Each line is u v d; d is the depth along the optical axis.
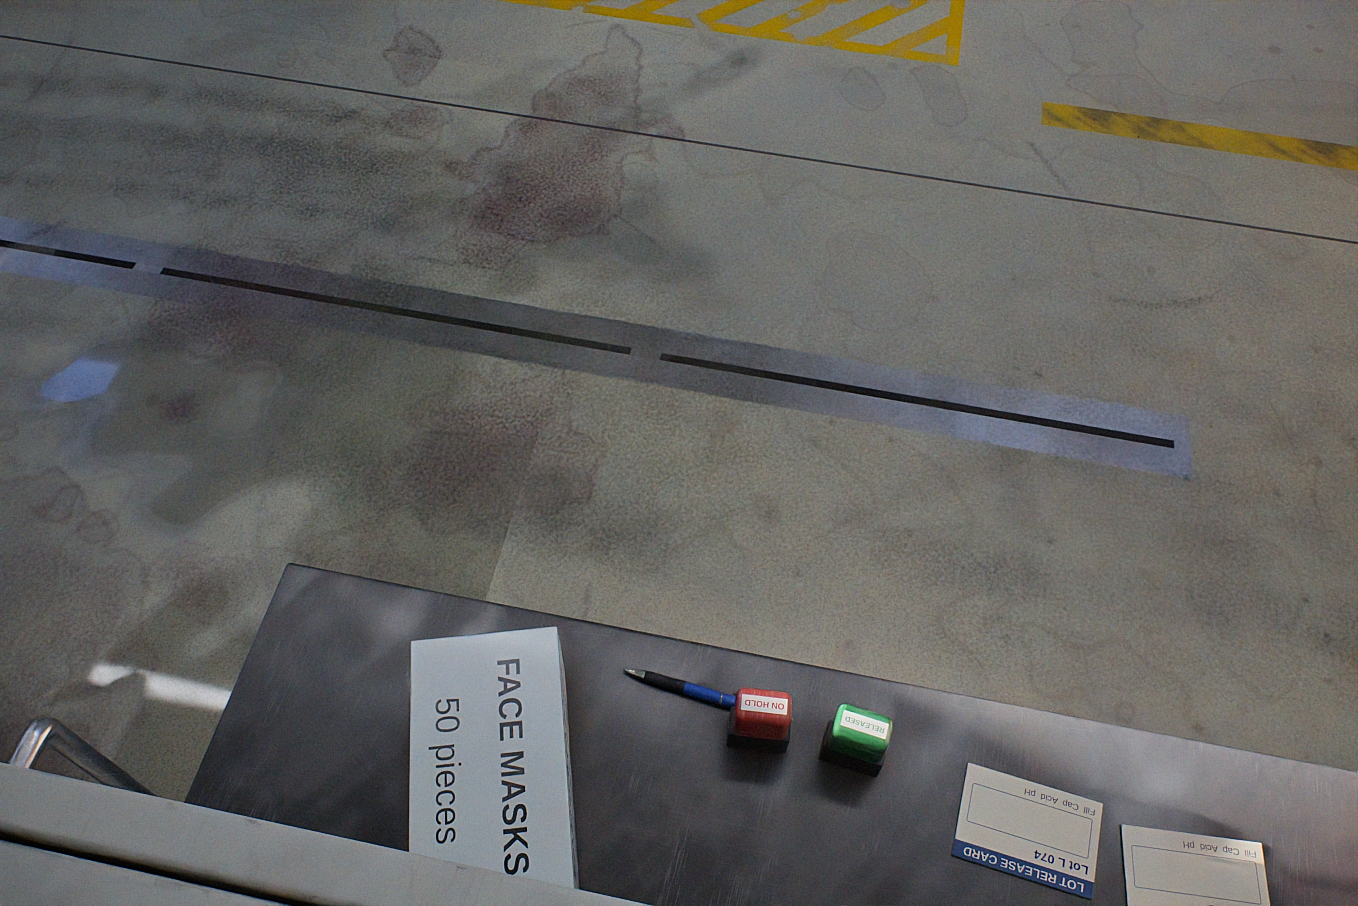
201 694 1.859
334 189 2.473
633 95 2.647
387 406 2.169
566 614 1.943
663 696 0.930
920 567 1.999
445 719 0.825
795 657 1.906
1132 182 2.515
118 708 1.844
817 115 2.618
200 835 0.479
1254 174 2.533
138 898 0.465
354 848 0.477
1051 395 2.202
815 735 0.914
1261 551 2.025
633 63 2.707
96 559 1.988
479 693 0.836
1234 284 2.359
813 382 2.226
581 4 2.821
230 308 2.292
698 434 2.143
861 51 2.739
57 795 0.487
